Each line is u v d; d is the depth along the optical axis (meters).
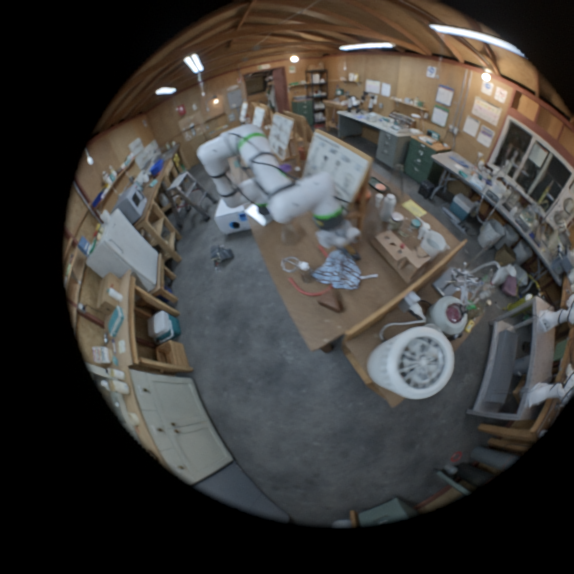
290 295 0.848
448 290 0.913
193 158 3.540
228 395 1.158
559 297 1.313
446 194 2.734
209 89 2.396
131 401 0.314
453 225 2.317
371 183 1.336
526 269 1.874
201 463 0.391
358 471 0.774
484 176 1.827
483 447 0.626
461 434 0.862
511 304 1.552
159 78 0.910
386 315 0.871
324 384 1.301
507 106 1.049
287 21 1.065
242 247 2.090
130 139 1.274
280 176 0.540
